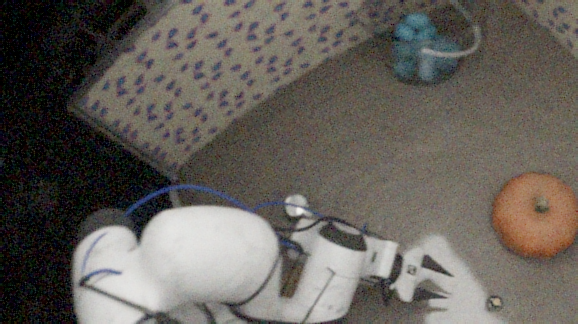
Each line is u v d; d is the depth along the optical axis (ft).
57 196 5.898
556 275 3.291
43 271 5.983
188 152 3.200
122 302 0.910
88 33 4.119
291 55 2.995
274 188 3.291
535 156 3.350
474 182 3.324
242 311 1.518
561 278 3.291
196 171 3.290
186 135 2.962
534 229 2.840
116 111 1.915
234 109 3.166
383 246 2.292
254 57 2.694
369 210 3.293
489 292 3.272
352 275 2.083
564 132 3.373
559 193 2.874
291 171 3.303
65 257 6.031
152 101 2.208
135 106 2.077
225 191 3.282
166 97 2.313
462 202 3.311
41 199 5.130
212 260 1.131
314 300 2.036
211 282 1.166
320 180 3.302
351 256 2.023
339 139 3.328
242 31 2.282
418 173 3.319
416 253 2.611
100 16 4.220
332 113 3.344
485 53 3.415
